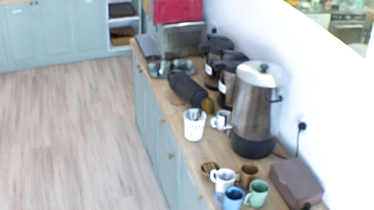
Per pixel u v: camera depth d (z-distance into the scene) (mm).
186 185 2062
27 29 4002
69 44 4270
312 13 3856
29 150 3186
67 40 4242
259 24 1992
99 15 4194
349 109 1405
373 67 1235
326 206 1620
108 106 3764
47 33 4112
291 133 1859
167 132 2260
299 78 1718
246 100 1683
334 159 1542
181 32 2560
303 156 1779
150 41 2795
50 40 4172
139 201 2800
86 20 4178
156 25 2572
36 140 3299
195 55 2729
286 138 1913
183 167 2065
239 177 1699
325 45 1513
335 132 1513
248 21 2105
